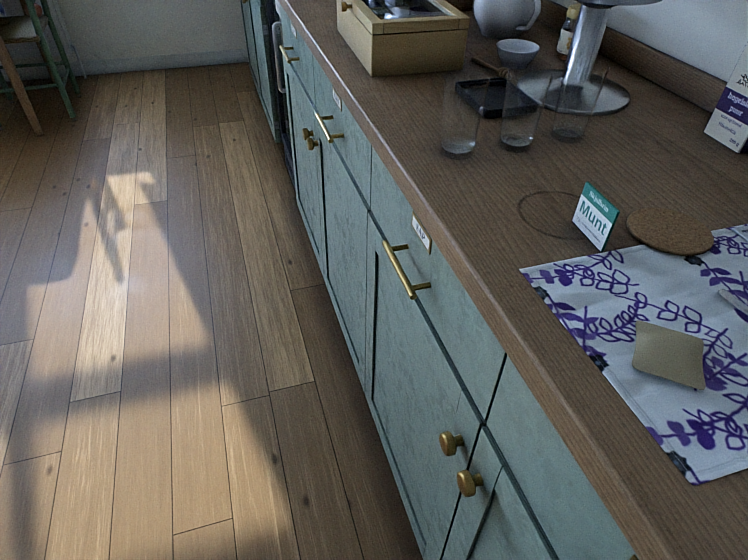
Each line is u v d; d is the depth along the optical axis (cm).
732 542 34.4
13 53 304.1
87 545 118.0
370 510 125.3
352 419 144.3
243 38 347.4
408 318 86.8
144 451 135.8
